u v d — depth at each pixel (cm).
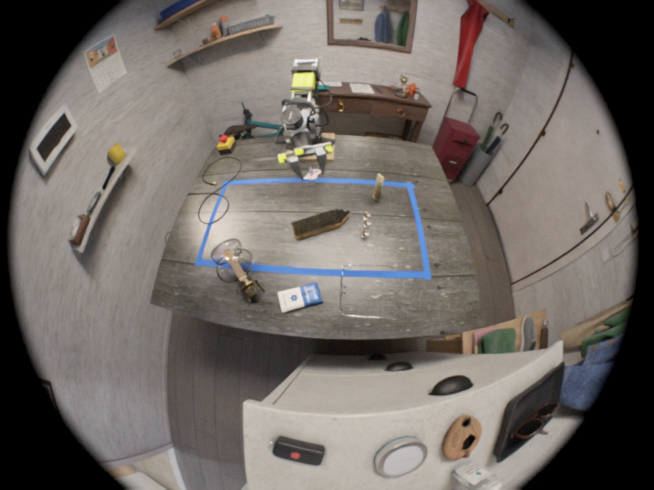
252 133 162.7
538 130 66.8
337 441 16.4
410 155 75.9
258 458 14.5
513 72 59.3
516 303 106.7
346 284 51.8
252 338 113.5
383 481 11.7
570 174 46.6
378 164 72.7
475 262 131.4
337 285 51.7
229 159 78.2
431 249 55.5
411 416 17.4
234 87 116.9
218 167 76.2
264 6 56.0
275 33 78.6
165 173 108.5
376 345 110.0
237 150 81.0
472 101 105.4
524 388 14.6
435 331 44.3
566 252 58.0
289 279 52.8
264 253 56.6
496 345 56.6
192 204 67.1
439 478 9.6
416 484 10.0
